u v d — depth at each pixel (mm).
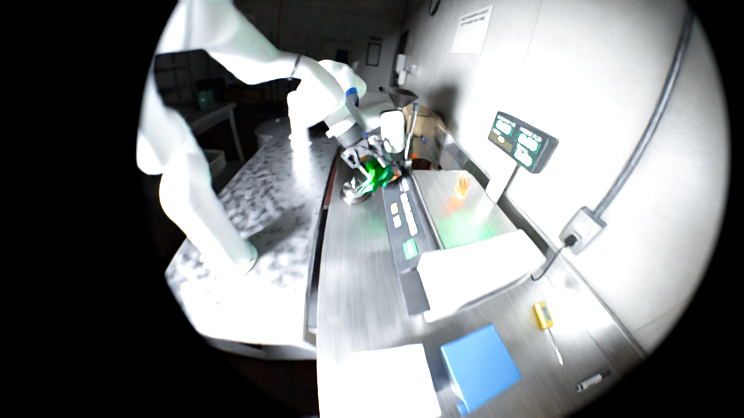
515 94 682
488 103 847
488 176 802
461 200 561
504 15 713
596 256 346
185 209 147
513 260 352
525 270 332
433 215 473
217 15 98
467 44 1024
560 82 490
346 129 435
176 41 72
